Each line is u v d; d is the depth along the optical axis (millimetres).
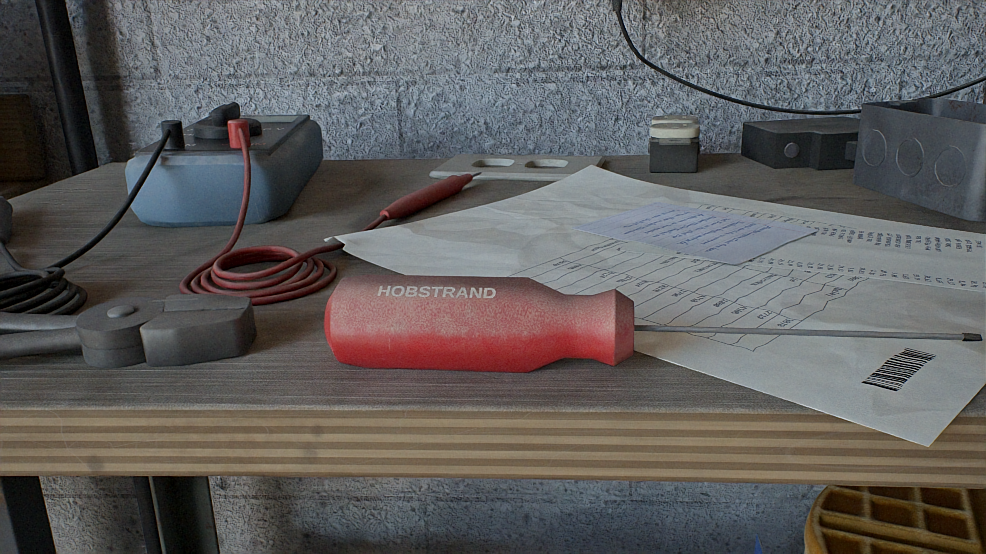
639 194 485
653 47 650
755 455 236
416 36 659
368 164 610
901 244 372
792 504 777
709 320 294
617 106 666
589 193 491
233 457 249
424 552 823
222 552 839
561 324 250
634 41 649
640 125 670
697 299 314
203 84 686
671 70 656
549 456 241
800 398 236
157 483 703
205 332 270
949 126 416
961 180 411
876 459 234
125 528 838
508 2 646
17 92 698
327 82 678
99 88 692
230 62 676
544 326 249
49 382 263
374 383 255
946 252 360
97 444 250
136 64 682
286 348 283
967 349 266
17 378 267
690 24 641
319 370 265
